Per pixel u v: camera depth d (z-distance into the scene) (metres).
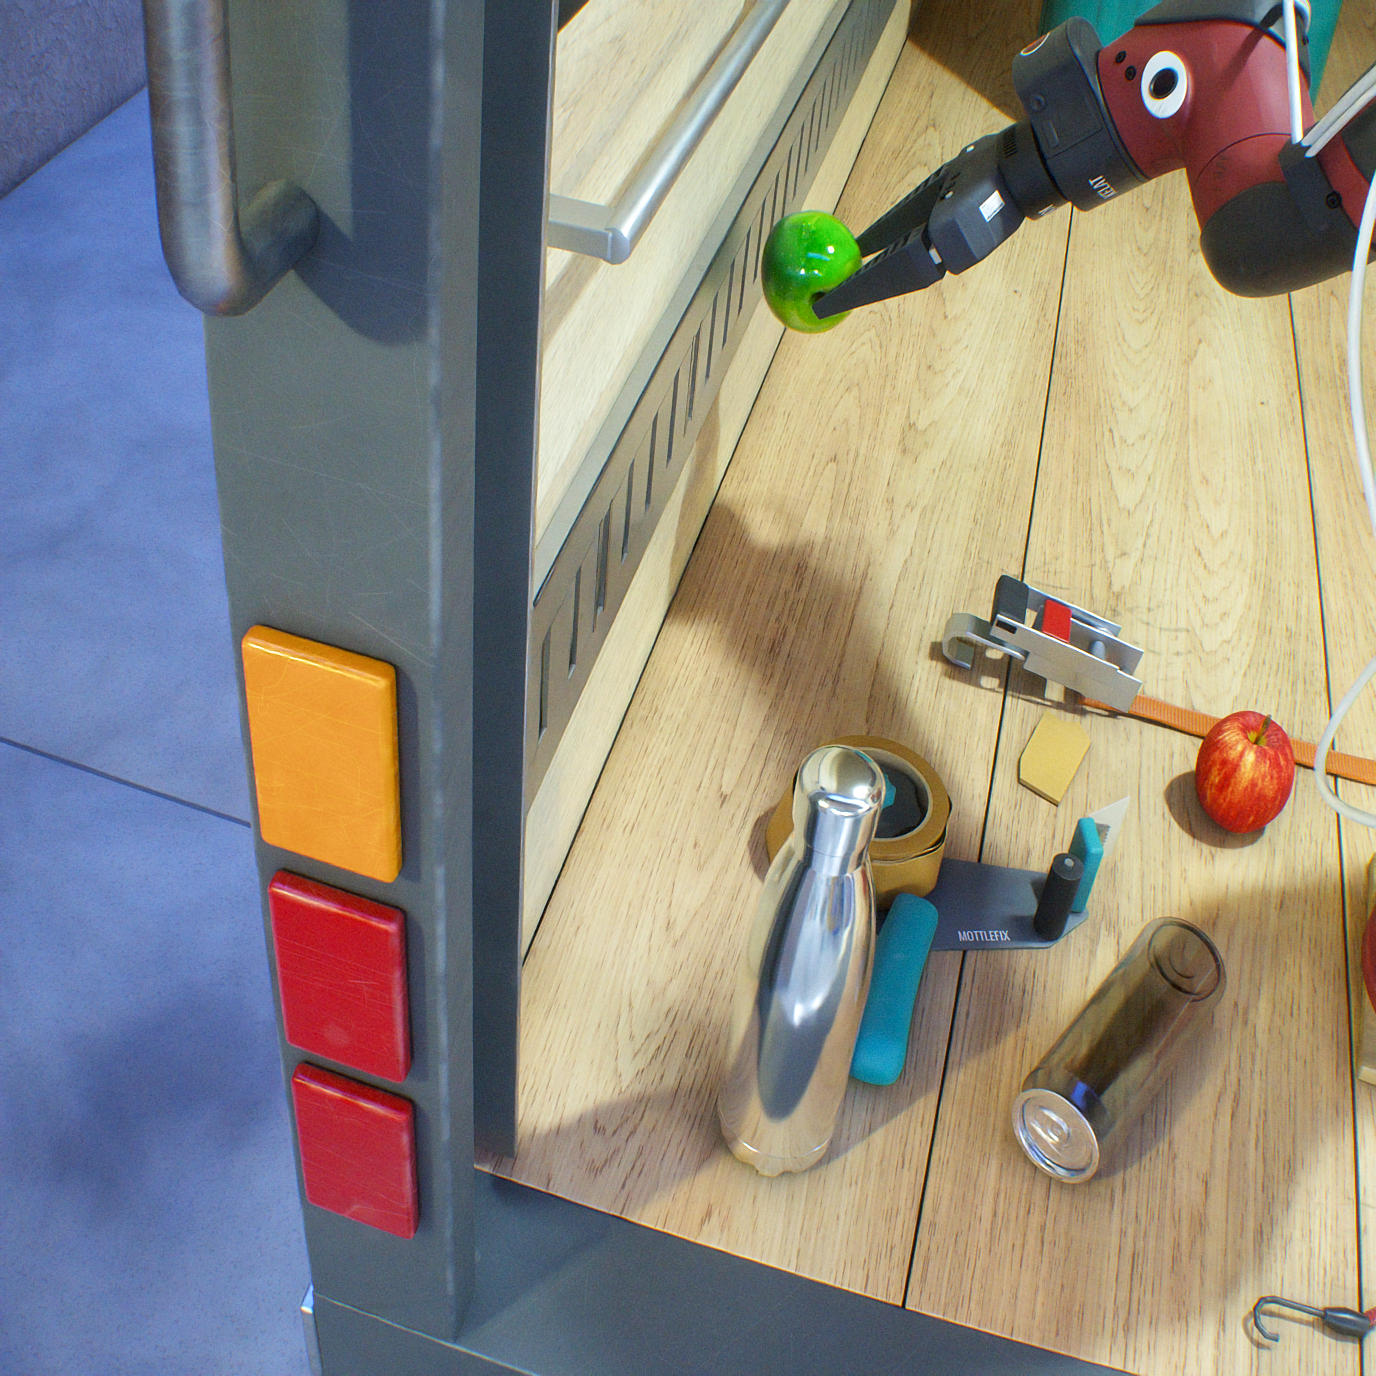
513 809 0.728
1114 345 1.630
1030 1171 0.915
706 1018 0.972
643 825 1.080
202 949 2.033
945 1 2.360
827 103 1.424
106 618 2.464
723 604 1.256
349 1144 0.696
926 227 1.039
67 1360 1.617
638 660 1.164
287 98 0.430
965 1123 0.935
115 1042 1.915
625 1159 0.895
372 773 0.556
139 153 3.642
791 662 1.215
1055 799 1.132
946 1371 0.820
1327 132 0.793
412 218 0.442
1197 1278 0.872
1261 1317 0.856
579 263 0.765
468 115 0.443
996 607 1.183
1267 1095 0.968
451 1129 0.695
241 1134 1.847
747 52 0.816
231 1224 1.762
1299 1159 0.935
